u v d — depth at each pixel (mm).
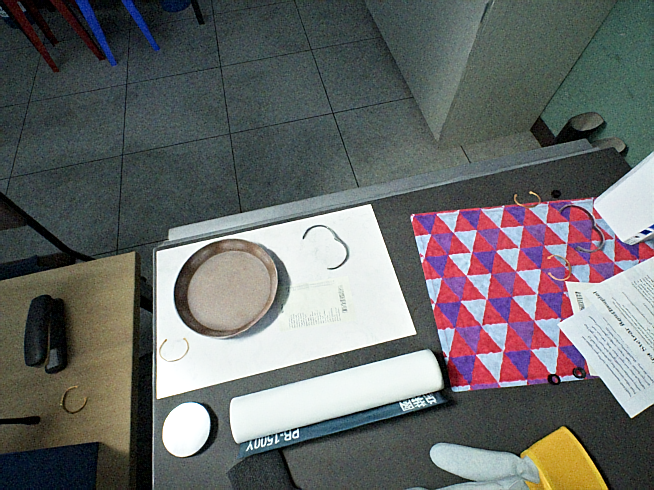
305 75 2100
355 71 2098
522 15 1204
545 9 1205
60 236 1638
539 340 528
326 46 2222
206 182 1752
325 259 609
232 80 2106
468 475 438
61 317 666
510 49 1322
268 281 588
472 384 503
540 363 513
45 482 457
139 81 2137
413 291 577
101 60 2249
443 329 541
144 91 2092
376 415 476
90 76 2179
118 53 2277
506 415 487
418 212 647
